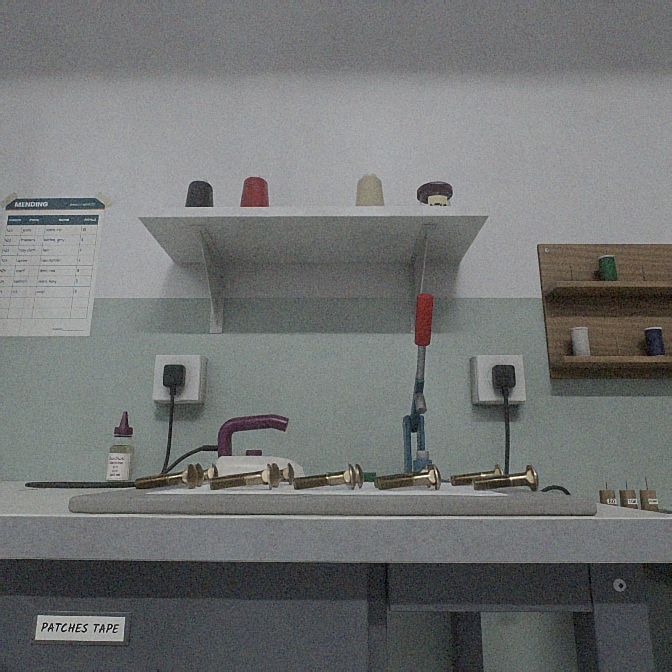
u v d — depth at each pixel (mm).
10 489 650
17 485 754
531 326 979
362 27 1148
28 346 984
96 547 349
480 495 389
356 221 838
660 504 900
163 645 361
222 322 988
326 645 359
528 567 372
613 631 360
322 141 1080
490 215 1035
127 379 966
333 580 369
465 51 1129
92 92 1118
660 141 1070
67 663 359
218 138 1086
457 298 994
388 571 374
